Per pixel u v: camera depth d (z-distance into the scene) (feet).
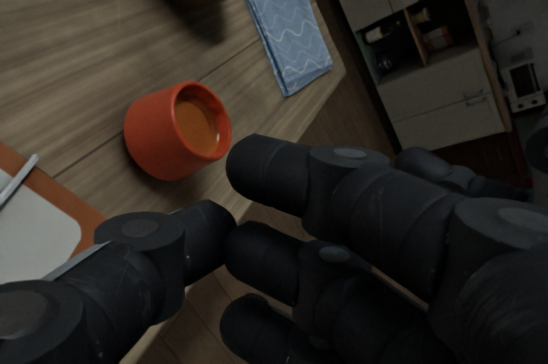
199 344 4.571
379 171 0.229
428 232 0.185
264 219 6.049
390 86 10.485
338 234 0.239
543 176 0.444
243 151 0.289
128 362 0.862
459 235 0.169
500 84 10.069
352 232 0.224
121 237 0.282
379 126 11.192
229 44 1.418
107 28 1.014
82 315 0.202
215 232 0.328
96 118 0.932
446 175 0.594
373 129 10.755
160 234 0.289
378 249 0.208
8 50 0.809
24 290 0.216
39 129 0.822
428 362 0.194
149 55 1.106
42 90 0.845
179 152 0.874
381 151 10.869
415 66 10.402
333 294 0.257
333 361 0.292
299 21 1.869
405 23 11.285
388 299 0.239
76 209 0.521
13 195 0.465
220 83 1.327
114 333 0.228
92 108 0.929
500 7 10.272
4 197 0.449
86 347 0.210
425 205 0.196
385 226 0.203
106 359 0.220
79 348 0.199
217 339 4.797
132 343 0.246
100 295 0.228
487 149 10.847
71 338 0.190
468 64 9.464
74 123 0.886
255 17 1.582
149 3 1.151
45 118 0.837
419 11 9.664
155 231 0.292
